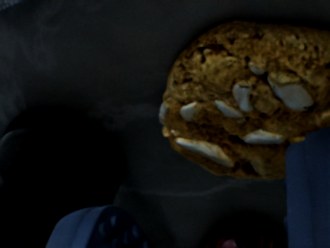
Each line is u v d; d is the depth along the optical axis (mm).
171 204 230
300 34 157
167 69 182
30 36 183
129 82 189
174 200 228
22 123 201
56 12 175
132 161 217
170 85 178
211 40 164
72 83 194
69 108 203
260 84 166
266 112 171
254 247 221
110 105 198
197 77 170
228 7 162
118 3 168
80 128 200
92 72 189
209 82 169
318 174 73
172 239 248
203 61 167
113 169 206
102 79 190
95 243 92
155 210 235
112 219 99
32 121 200
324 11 157
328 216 66
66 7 173
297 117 172
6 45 188
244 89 167
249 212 224
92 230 92
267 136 177
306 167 76
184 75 173
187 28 169
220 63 164
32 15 177
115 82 190
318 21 159
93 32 177
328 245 62
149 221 242
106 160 202
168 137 194
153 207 234
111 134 208
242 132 180
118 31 175
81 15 174
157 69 183
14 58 191
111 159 205
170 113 185
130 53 180
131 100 194
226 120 178
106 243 95
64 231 95
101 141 203
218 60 164
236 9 162
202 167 202
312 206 69
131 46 178
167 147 207
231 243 219
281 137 177
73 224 95
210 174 213
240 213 226
